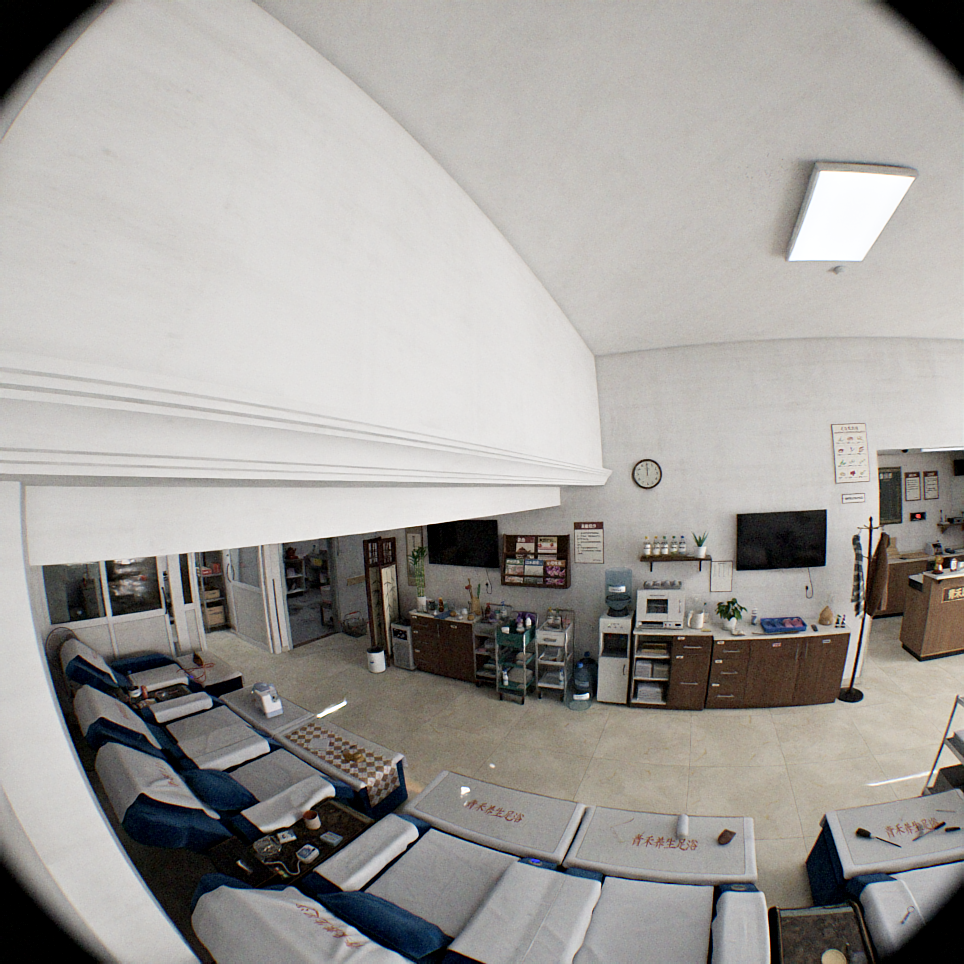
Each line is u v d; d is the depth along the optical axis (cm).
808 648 259.4
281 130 64.6
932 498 359.2
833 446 285.3
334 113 79.0
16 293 24.5
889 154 71.4
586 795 216.3
